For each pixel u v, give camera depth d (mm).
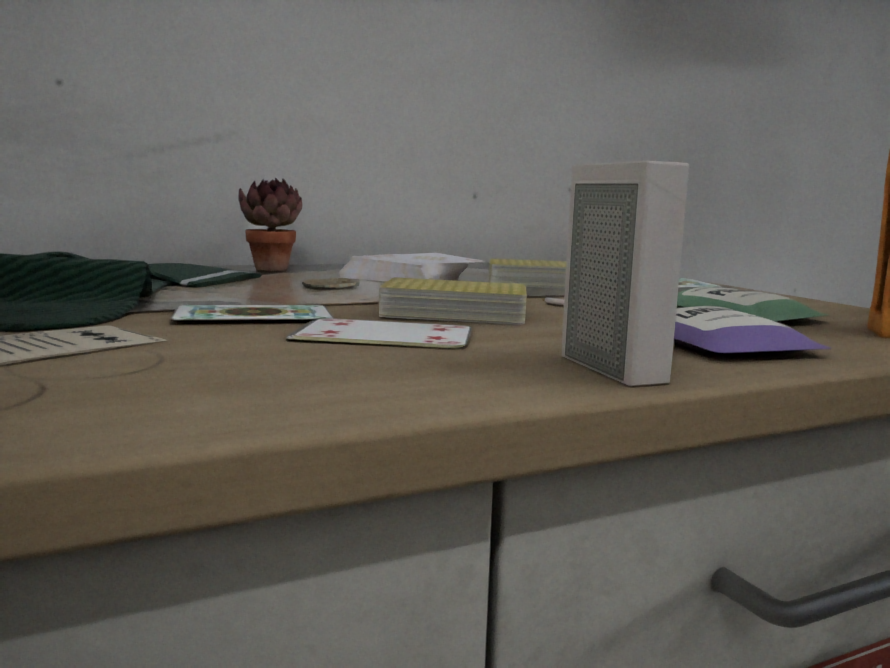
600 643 320
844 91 1057
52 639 217
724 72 951
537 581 298
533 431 263
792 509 363
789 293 1079
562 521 298
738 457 339
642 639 331
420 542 269
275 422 239
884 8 1065
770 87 991
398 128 766
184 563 231
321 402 263
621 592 320
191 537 231
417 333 389
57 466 197
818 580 383
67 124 632
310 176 733
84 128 638
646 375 300
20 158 621
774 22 974
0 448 207
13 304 415
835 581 390
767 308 466
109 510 202
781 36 984
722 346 356
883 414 356
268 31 692
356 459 233
